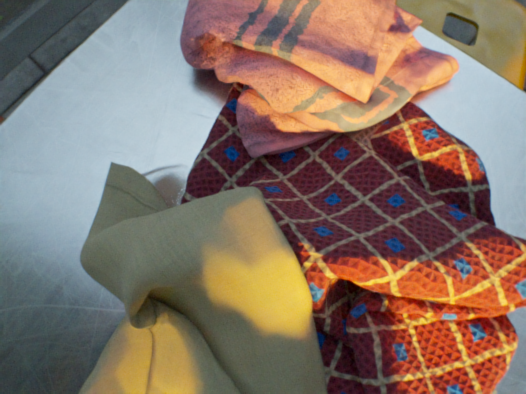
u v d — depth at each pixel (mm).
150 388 234
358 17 295
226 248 197
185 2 344
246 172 282
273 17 285
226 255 196
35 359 247
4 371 244
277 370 205
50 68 991
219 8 281
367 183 256
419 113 281
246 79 258
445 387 204
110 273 239
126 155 295
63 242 273
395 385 201
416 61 307
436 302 223
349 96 277
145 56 325
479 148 295
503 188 284
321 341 228
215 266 196
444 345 218
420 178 271
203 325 236
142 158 294
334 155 279
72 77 319
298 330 202
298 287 197
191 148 296
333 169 273
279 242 199
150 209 254
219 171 276
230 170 279
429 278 200
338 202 253
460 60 322
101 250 240
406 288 201
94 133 301
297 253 211
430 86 308
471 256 211
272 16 286
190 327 232
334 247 208
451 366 212
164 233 208
